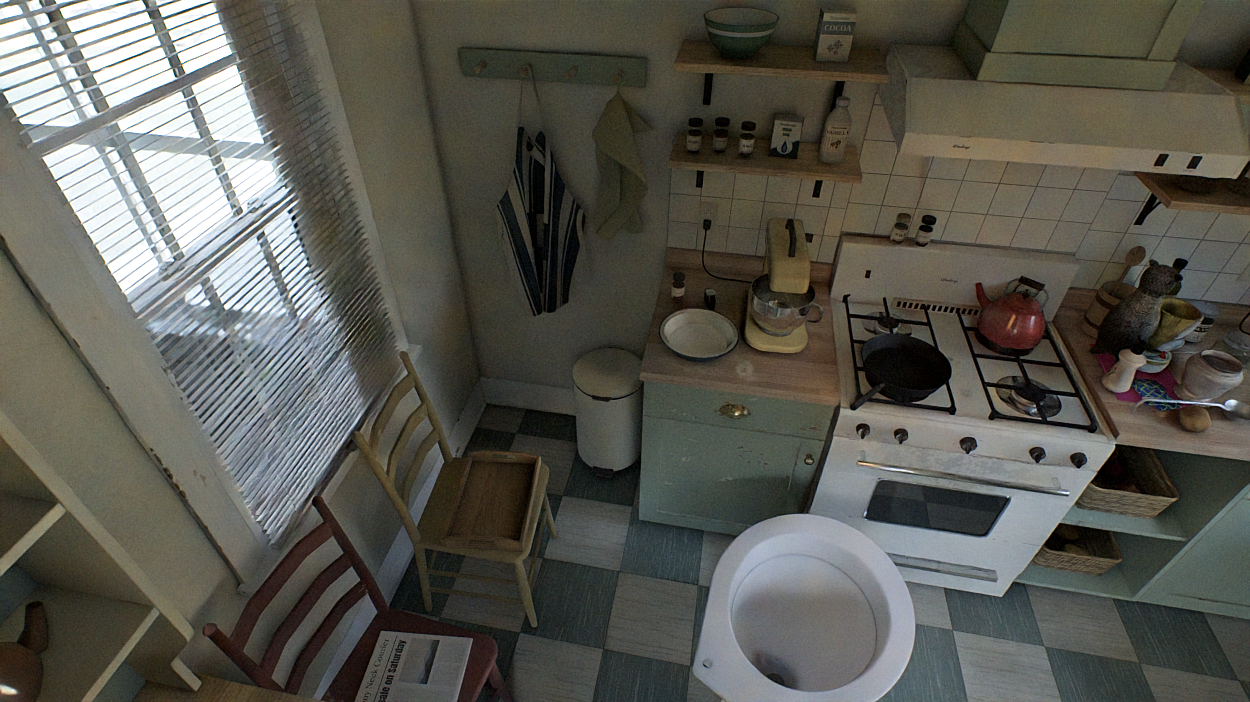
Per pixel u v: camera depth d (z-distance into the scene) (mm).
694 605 2377
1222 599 2199
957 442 1913
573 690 2149
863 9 1828
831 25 1738
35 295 1028
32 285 1013
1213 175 1506
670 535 2606
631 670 2198
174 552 1376
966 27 1739
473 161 2373
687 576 2467
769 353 2079
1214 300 2163
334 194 1780
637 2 1928
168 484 1338
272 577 1505
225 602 1550
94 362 1125
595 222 2373
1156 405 1889
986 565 2241
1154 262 1841
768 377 1992
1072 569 2330
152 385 1249
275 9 1475
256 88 1466
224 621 1554
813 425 2039
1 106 951
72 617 1032
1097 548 2373
